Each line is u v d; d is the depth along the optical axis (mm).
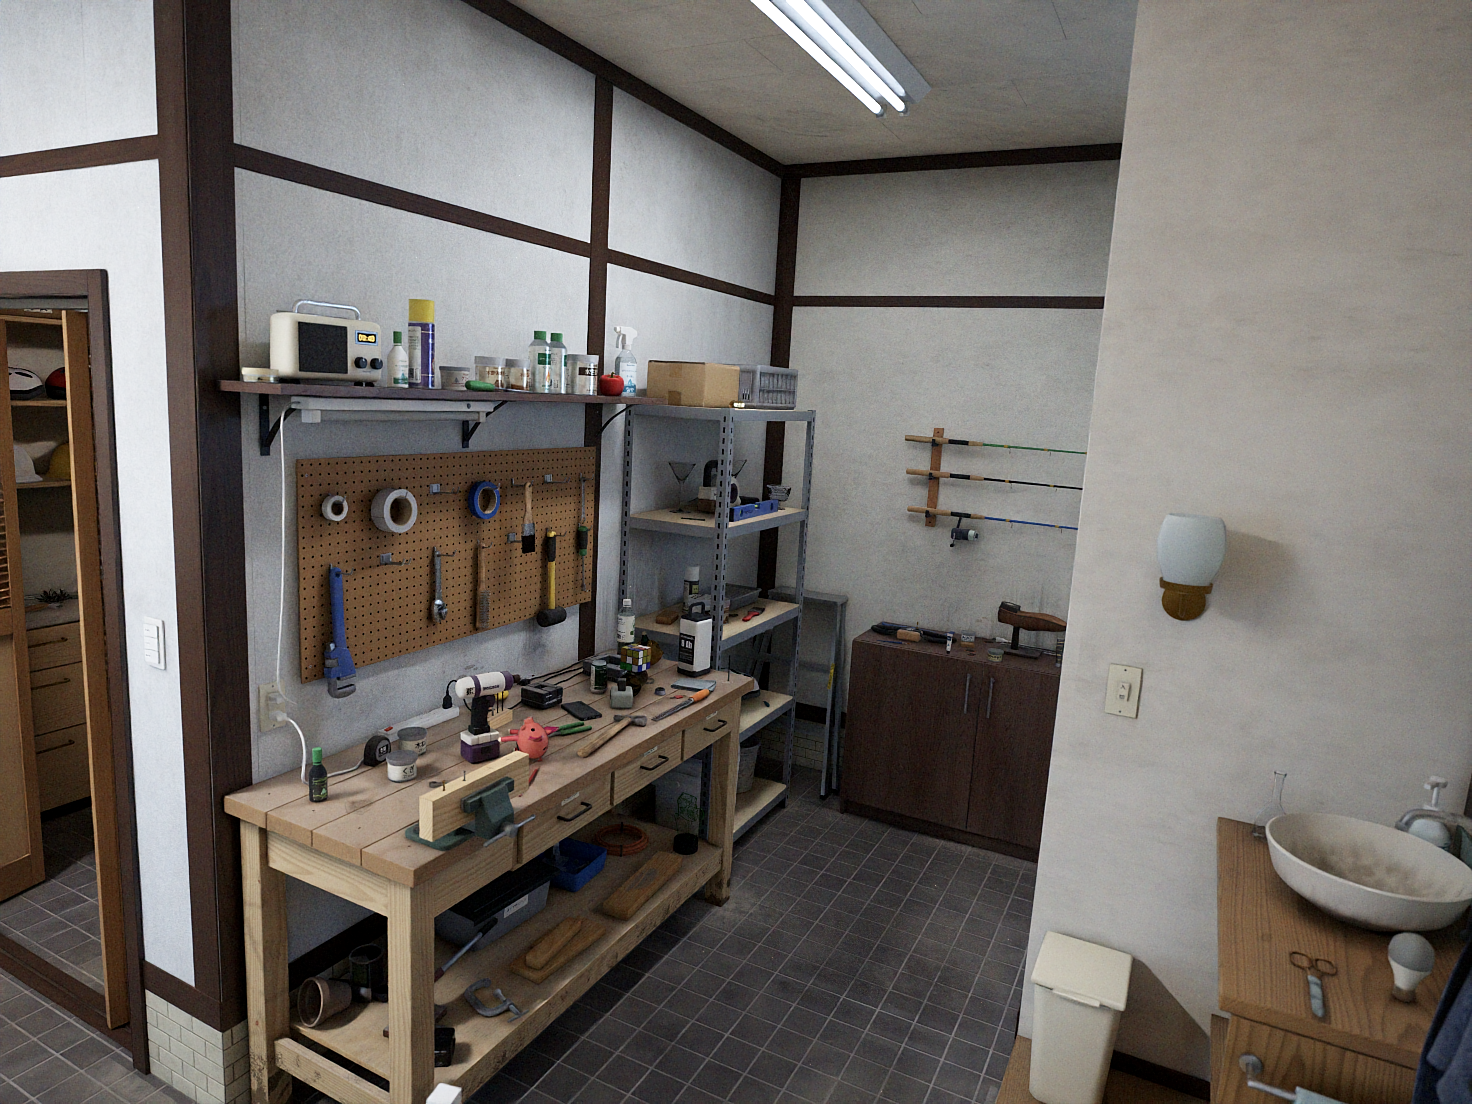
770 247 4355
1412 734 1889
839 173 4225
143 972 2362
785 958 3077
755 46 2883
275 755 2274
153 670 2185
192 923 2230
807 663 4393
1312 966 1513
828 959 3084
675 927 3221
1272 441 1944
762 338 4399
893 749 4003
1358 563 1898
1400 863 1753
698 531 3363
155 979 2339
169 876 2261
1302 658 1965
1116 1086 2189
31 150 2170
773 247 4383
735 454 4297
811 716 4632
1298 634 1964
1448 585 1831
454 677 2807
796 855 3777
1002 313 3980
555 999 2485
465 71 2545
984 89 3155
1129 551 2100
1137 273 2025
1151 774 2135
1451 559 1824
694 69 3120
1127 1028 2229
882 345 4242
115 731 2268
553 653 3238
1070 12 2504
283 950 2256
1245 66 1886
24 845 3187
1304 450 1919
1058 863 2259
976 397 4074
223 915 2192
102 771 2440
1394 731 1903
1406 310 1810
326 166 2196
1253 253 1919
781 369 3751
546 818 2310
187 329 1966
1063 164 3797
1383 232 1812
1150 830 2151
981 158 3930
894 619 4373
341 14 2179
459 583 2744
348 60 2212
